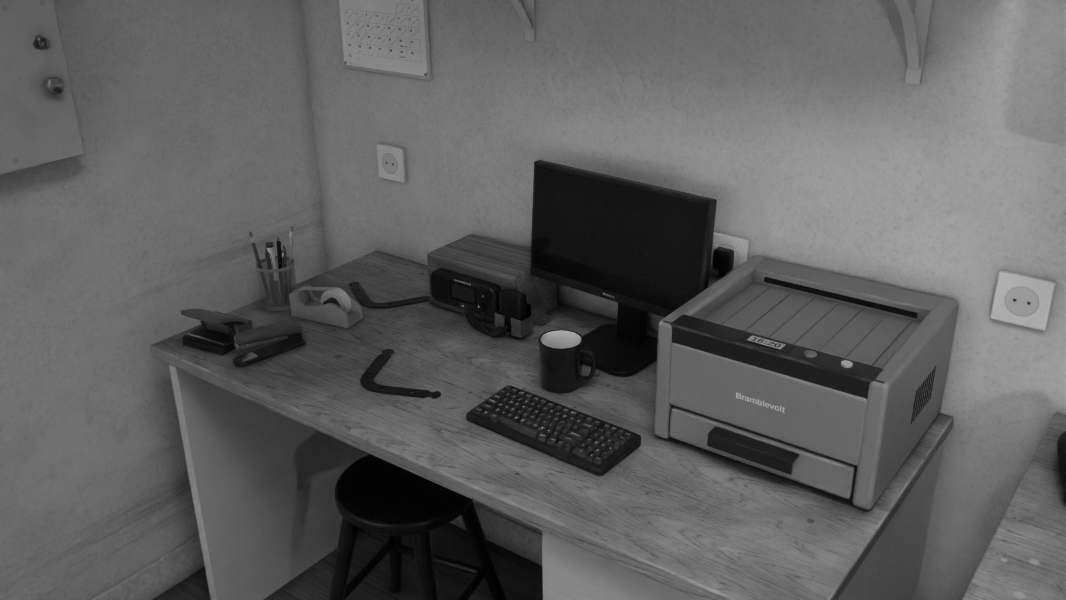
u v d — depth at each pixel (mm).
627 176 1979
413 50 2196
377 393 1830
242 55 2271
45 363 2055
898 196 1668
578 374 1822
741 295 1749
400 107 2289
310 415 1762
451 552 2569
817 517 1473
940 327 1570
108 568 2299
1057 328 1585
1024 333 1619
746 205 1843
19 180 1924
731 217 1870
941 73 1563
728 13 1740
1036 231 1556
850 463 1464
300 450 2397
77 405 2137
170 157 2181
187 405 2093
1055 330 1588
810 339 1588
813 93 1696
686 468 1595
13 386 2011
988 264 1616
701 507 1499
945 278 1666
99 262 2101
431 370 1910
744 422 1551
